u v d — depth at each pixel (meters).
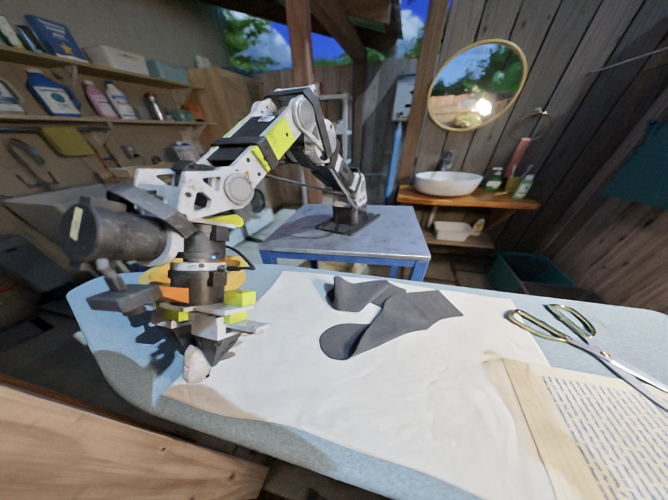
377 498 0.710
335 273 0.509
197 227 0.243
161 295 0.207
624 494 0.193
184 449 0.361
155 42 1.891
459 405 0.259
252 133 0.280
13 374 1.120
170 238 0.208
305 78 1.179
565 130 1.222
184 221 0.207
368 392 0.274
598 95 1.104
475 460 0.215
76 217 0.174
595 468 0.208
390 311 0.389
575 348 0.322
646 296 0.958
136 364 0.317
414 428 0.240
